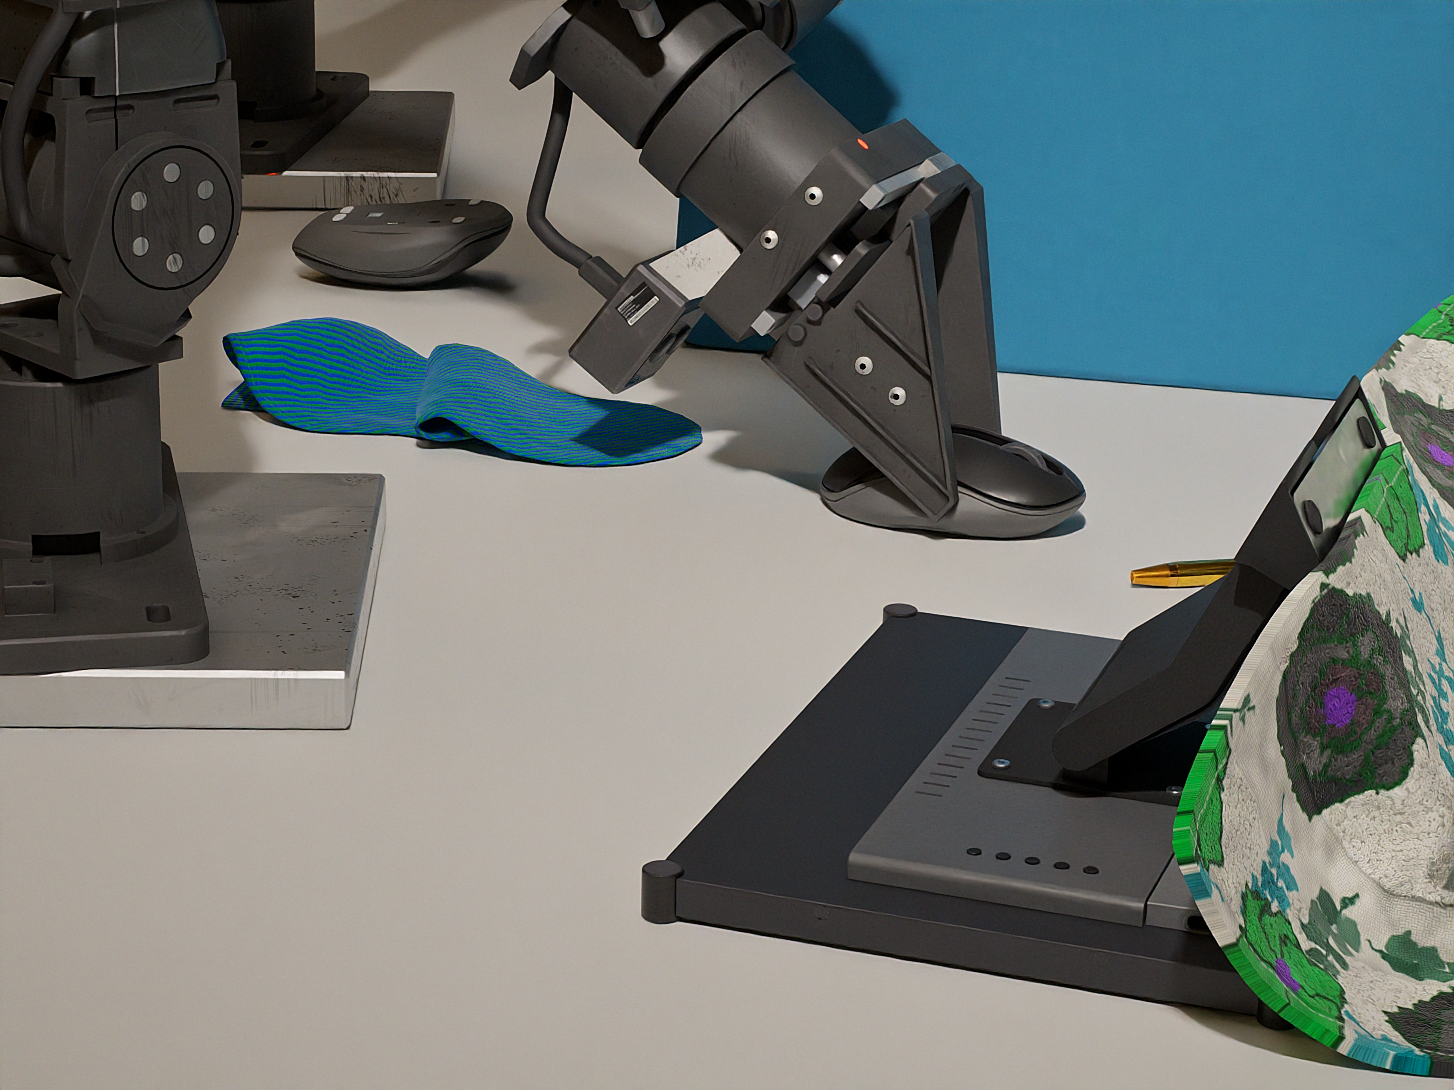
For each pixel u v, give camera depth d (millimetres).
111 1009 827
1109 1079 804
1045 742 944
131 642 988
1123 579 1134
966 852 879
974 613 1100
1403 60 1287
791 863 885
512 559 1140
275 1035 816
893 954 865
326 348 1304
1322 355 1326
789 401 1317
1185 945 845
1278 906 827
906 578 1130
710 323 1378
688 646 1067
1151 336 1339
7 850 913
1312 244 1315
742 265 1141
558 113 1208
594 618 1088
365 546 1094
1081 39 1312
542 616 1089
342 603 1044
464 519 1177
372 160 1608
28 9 1007
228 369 1342
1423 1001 836
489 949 863
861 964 859
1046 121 1324
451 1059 807
